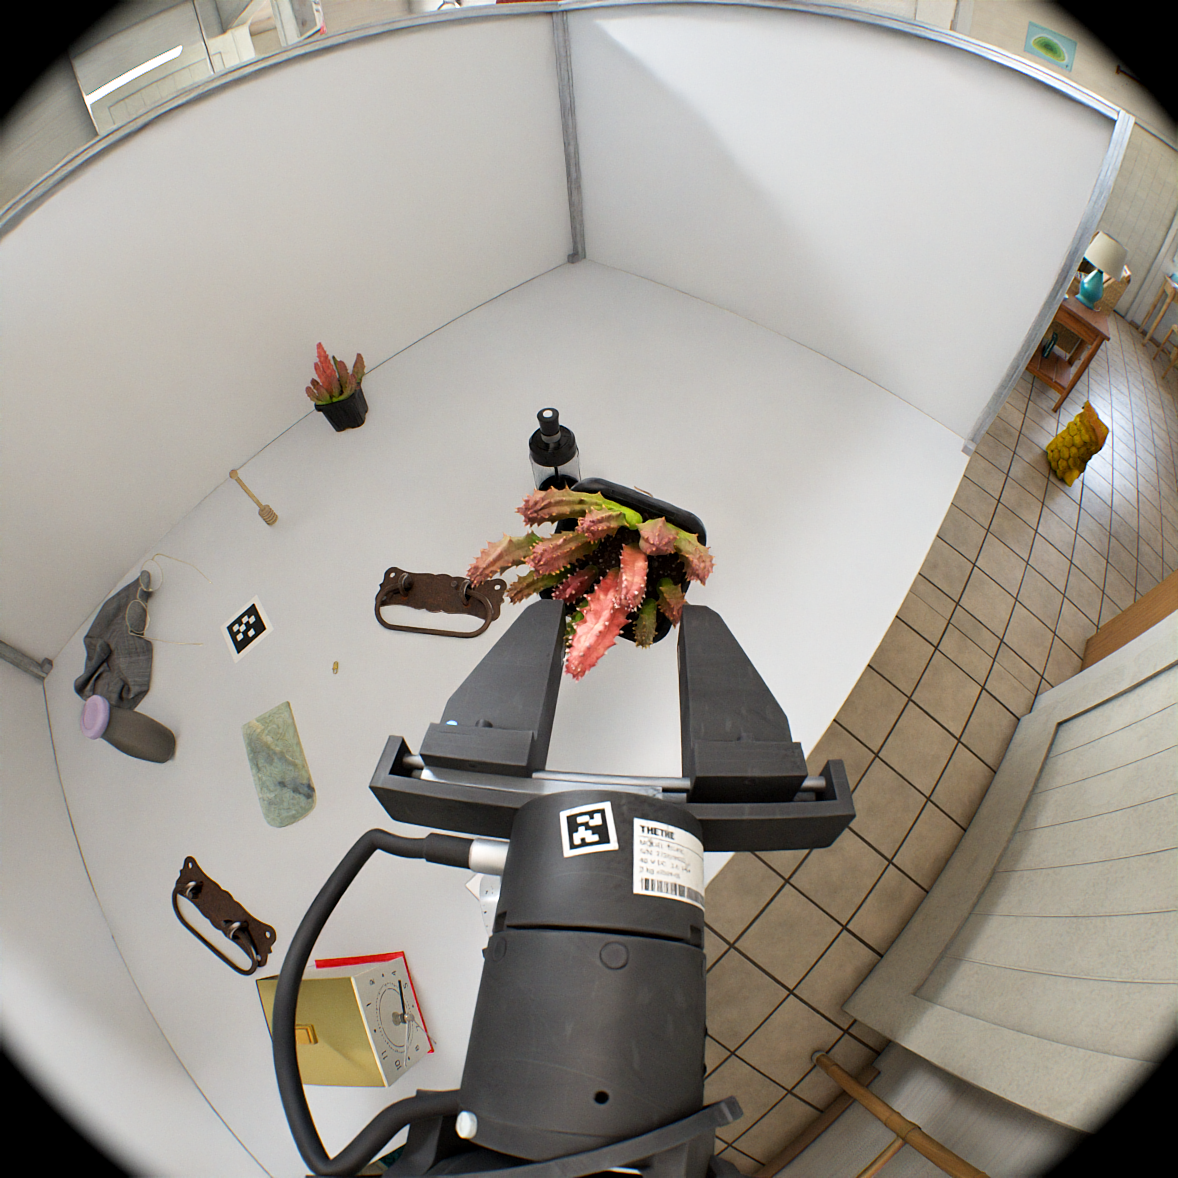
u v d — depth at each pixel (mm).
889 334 622
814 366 725
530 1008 79
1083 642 1192
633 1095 63
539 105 628
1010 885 661
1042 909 522
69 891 314
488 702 165
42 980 183
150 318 439
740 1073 756
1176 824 335
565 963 86
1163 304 2117
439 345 807
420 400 728
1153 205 1579
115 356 427
